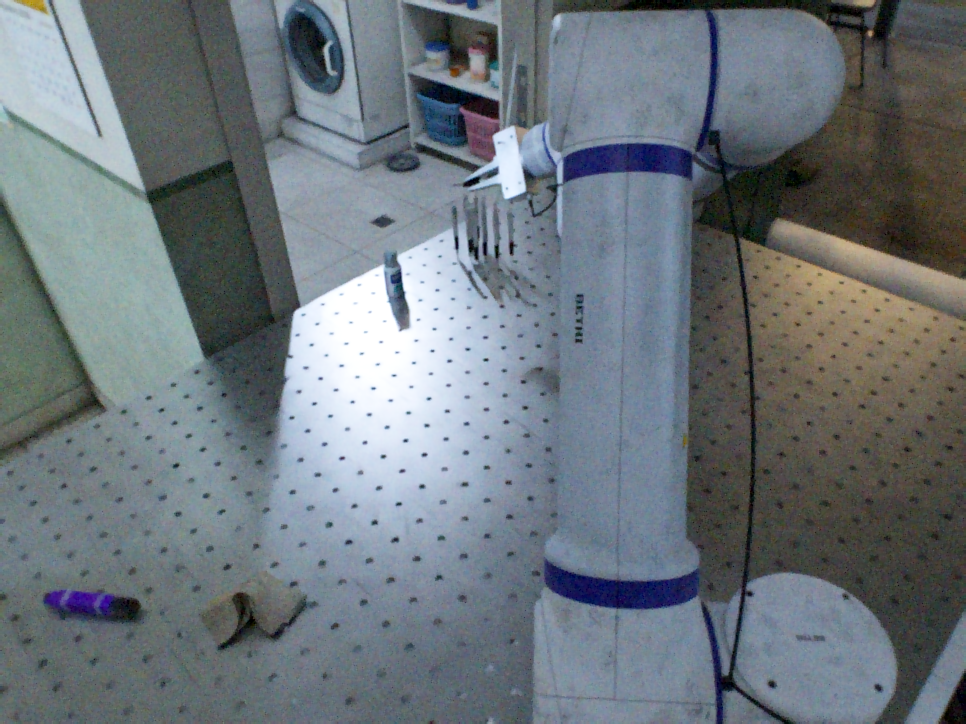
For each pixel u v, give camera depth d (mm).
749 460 1270
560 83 705
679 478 733
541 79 2067
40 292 2369
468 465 1280
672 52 694
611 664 707
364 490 1244
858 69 4951
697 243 1805
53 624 1071
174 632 1056
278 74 4208
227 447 1330
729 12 713
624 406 710
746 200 2932
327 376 1469
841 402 1371
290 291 1676
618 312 708
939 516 1169
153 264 1509
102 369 2368
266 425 1369
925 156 3948
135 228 1476
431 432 1343
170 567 1139
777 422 1337
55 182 1697
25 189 1913
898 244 3298
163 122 1310
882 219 3466
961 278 3092
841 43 5357
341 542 1165
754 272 1702
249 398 1427
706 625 743
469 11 3425
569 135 733
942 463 1252
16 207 2079
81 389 2606
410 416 1376
